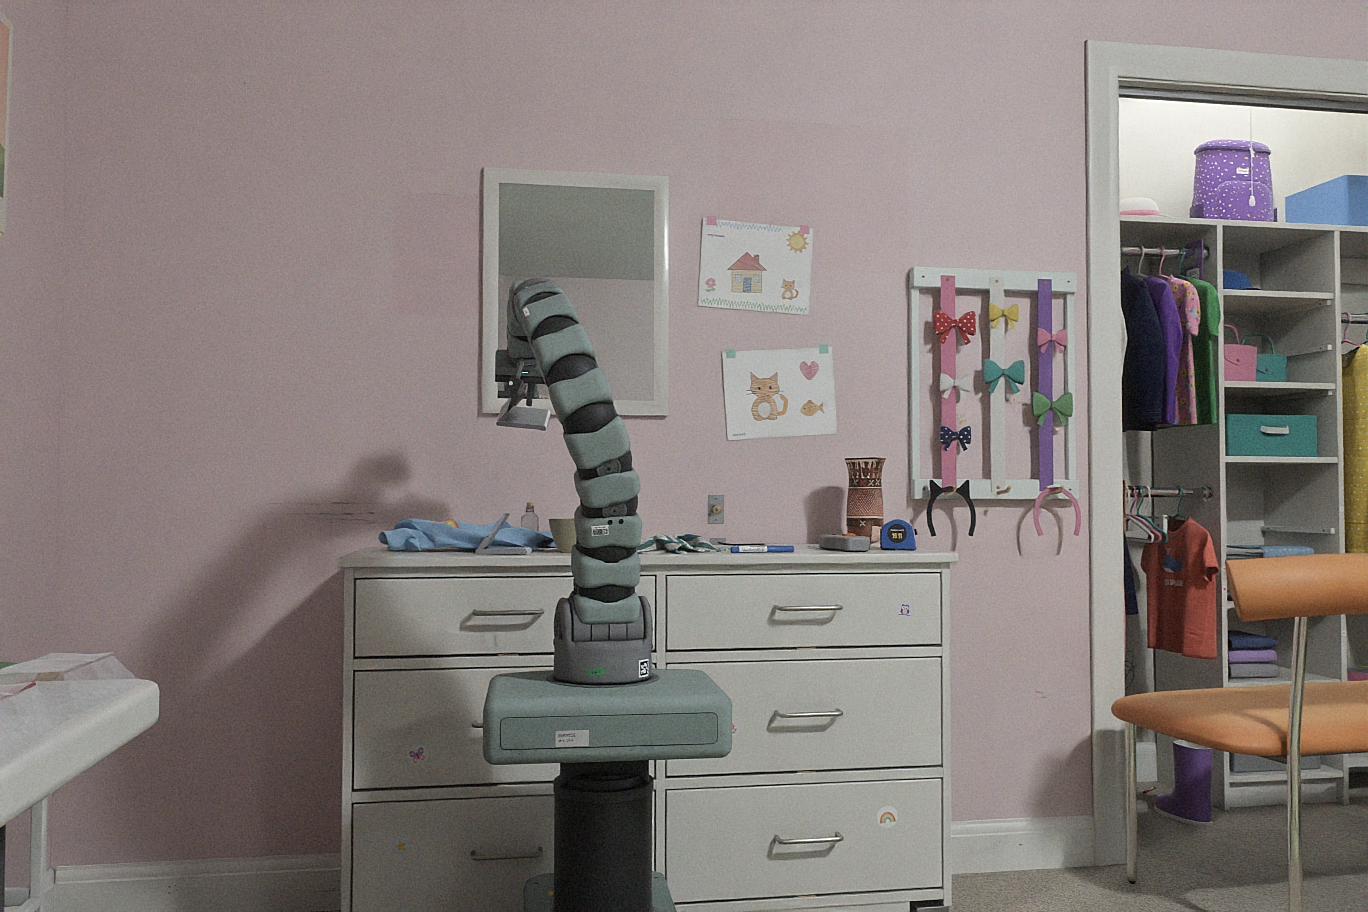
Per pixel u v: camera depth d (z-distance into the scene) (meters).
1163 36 2.933
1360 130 3.871
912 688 2.293
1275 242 3.596
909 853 2.282
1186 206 3.749
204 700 2.483
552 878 2.015
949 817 2.299
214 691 2.488
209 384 2.506
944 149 2.820
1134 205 3.429
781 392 2.727
